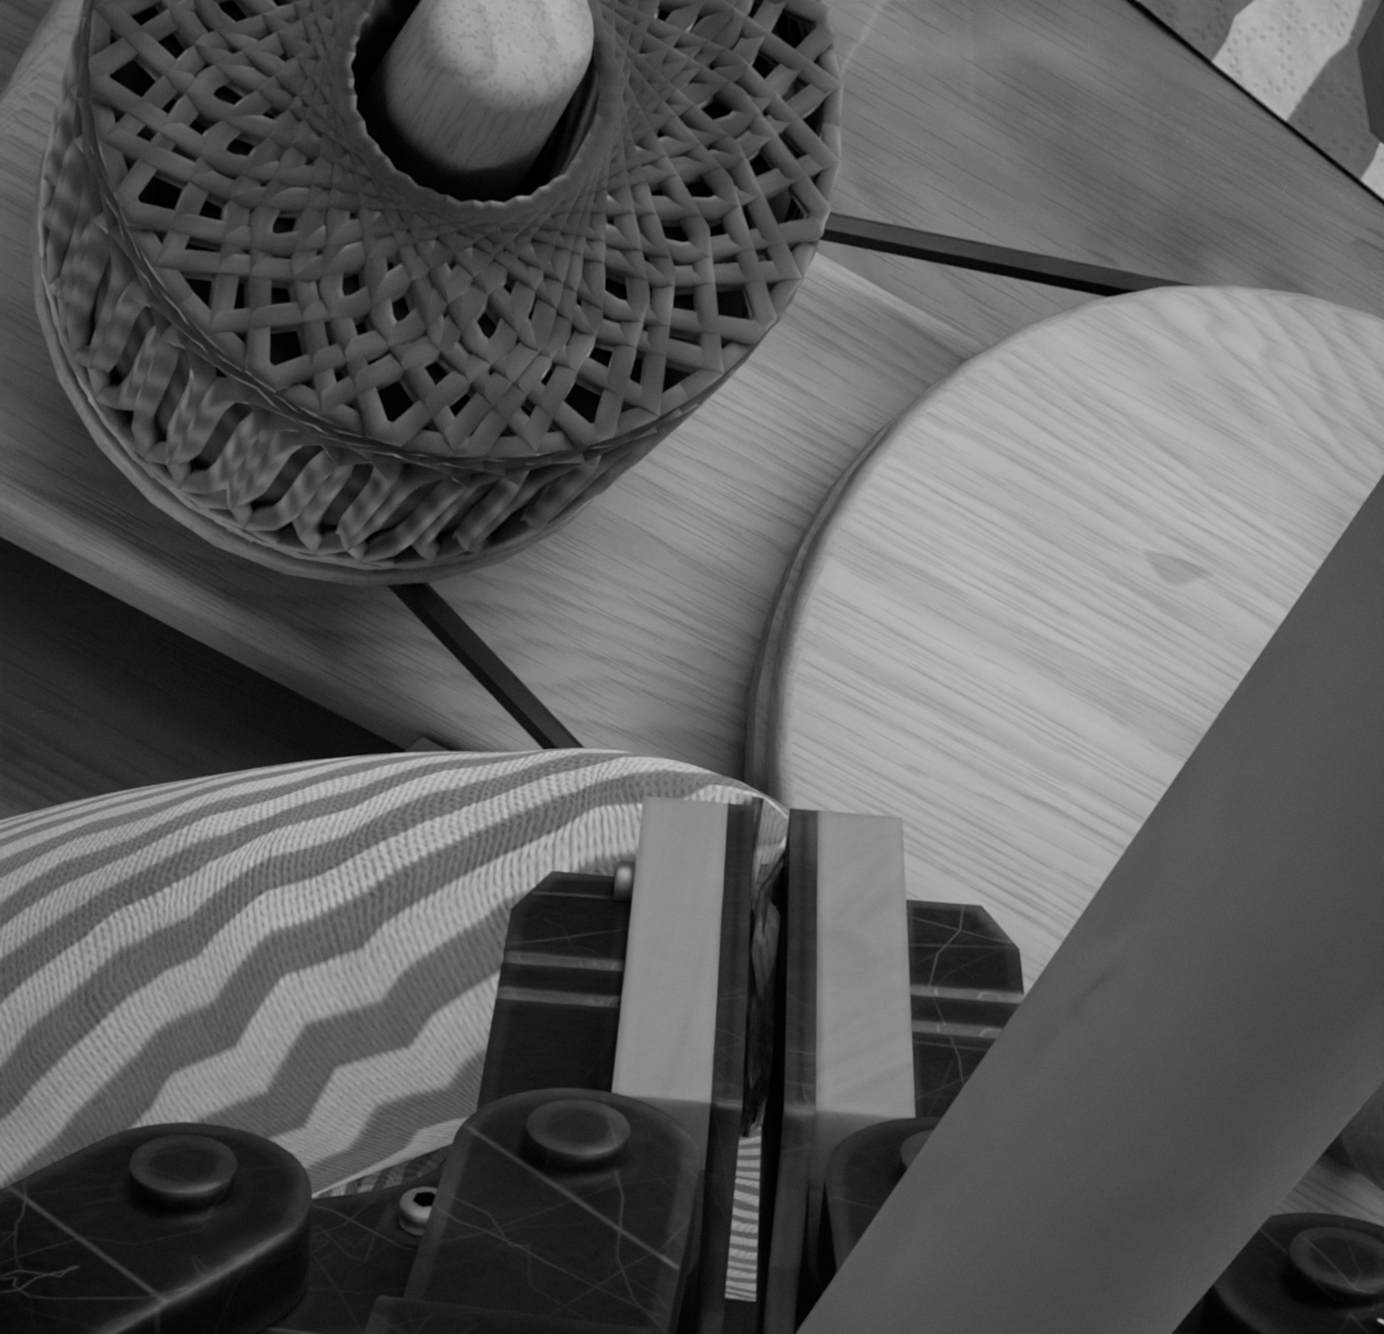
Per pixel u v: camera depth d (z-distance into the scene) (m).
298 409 0.356
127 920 0.259
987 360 0.456
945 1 0.508
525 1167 0.171
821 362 0.473
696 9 0.372
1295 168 0.518
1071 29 0.513
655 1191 0.170
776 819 0.216
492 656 0.439
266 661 0.455
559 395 0.361
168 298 0.355
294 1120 0.248
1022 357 0.457
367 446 0.360
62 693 0.461
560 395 0.361
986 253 0.465
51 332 0.415
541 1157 0.170
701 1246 0.183
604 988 0.197
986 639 0.449
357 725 0.470
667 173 0.368
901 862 0.205
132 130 0.354
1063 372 0.458
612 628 0.460
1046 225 0.507
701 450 0.467
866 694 0.444
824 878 0.202
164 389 0.383
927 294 0.500
